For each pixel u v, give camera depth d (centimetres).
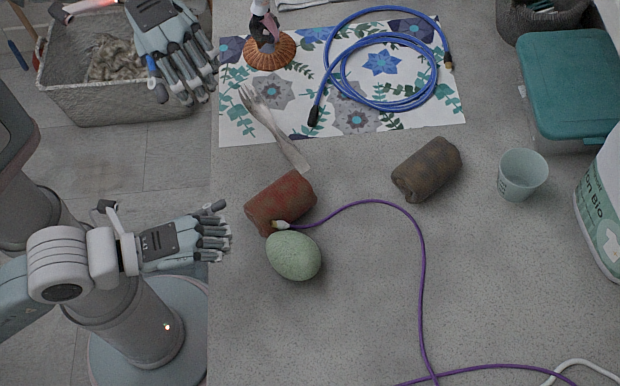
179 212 184.3
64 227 56.4
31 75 217.3
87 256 56.7
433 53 93.2
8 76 217.7
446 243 76.6
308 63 93.6
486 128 85.4
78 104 190.6
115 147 198.5
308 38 96.3
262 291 74.7
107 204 62.9
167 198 187.2
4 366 162.6
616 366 67.7
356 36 96.0
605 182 67.9
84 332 166.2
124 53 194.1
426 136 85.3
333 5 100.0
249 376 69.4
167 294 154.5
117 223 61.5
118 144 199.1
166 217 183.6
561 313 71.1
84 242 57.4
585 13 92.6
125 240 57.6
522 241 76.2
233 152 85.8
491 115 86.6
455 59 92.4
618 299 71.6
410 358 69.4
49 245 55.0
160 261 58.3
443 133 85.4
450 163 77.5
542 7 93.4
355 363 69.5
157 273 174.2
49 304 57.6
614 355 68.3
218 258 59.7
